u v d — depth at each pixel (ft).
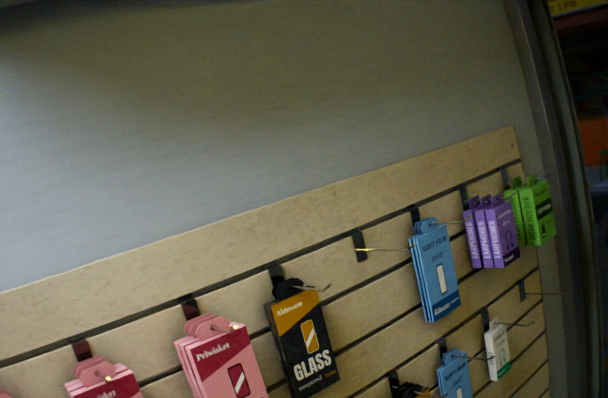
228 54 2.908
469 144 4.026
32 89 2.245
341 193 3.238
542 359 4.608
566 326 4.981
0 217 2.123
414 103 3.772
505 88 4.527
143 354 2.439
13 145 2.180
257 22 3.032
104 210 2.446
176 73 2.715
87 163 2.407
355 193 3.303
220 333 2.469
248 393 2.500
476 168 4.060
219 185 2.832
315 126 3.234
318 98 3.262
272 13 3.098
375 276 3.417
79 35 2.395
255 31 3.021
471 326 3.928
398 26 3.741
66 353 2.204
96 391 2.045
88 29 2.424
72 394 1.984
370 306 3.321
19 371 2.047
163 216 2.631
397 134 3.645
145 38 2.614
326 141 3.276
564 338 5.018
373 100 3.533
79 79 2.394
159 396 2.462
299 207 3.051
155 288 2.512
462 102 4.115
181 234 2.619
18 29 2.195
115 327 2.392
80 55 2.399
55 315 2.194
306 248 3.114
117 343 2.365
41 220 2.249
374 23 3.597
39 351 2.159
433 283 3.495
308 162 3.186
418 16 3.886
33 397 2.069
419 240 3.438
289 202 3.014
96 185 2.429
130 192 2.534
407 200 3.571
